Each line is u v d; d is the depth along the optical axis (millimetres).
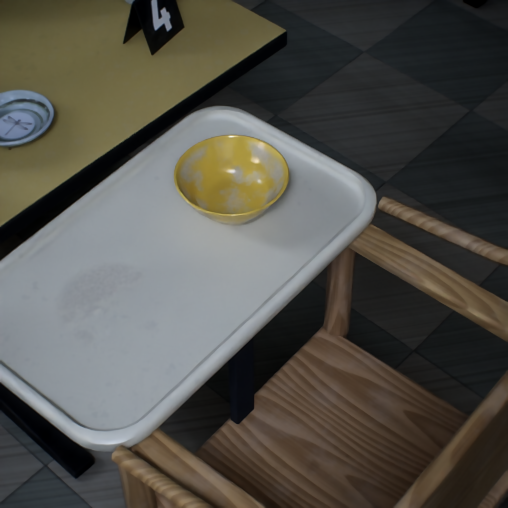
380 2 2727
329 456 1231
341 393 1288
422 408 1273
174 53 1398
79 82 1362
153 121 1315
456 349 2015
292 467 1223
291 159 1261
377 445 1240
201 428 1908
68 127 1307
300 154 1264
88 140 1291
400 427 1256
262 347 2023
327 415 1268
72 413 1035
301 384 1297
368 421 1262
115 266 1155
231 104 2471
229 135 1221
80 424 1025
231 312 1115
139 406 1040
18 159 1271
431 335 2037
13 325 1105
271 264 1157
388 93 2493
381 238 1201
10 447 1881
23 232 2218
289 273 1148
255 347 2023
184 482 1003
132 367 1070
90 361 1075
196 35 1422
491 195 2276
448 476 894
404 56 2582
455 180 2306
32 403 1037
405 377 1303
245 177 1228
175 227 1193
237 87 2511
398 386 1294
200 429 1906
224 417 1922
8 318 1111
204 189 1216
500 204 2259
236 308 1118
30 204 1223
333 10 2705
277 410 1273
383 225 2222
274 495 1199
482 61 2571
